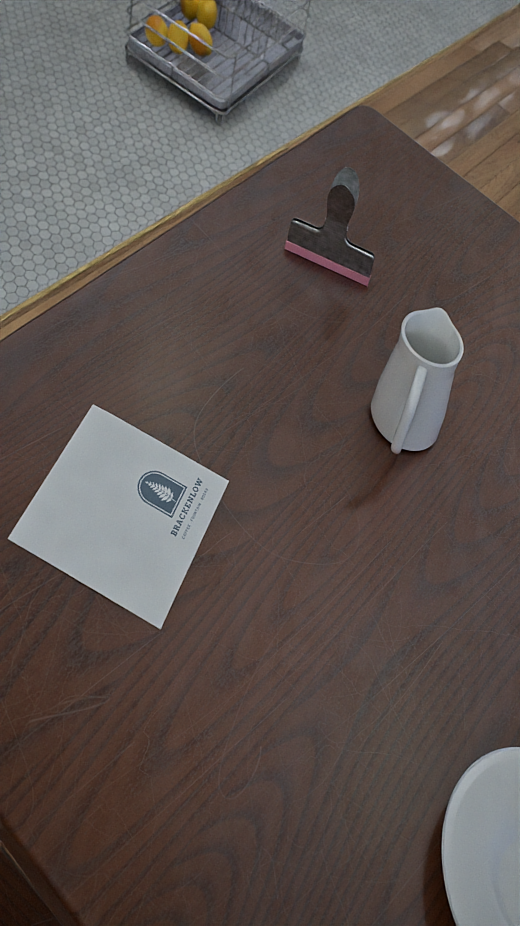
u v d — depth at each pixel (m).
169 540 0.660
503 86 2.828
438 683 0.644
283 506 0.703
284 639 0.637
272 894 0.537
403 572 0.692
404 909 0.549
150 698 0.590
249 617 0.640
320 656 0.635
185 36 2.350
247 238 0.880
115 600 0.624
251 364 0.783
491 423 0.807
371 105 2.590
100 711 0.577
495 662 0.664
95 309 0.780
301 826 0.564
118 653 0.603
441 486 0.751
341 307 0.852
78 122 2.238
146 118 2.311
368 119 1.052
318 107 2.521
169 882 0.528
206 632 0.626
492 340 0.873
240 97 2.463
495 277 0.932
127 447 0.700
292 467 0.728
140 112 2.320
